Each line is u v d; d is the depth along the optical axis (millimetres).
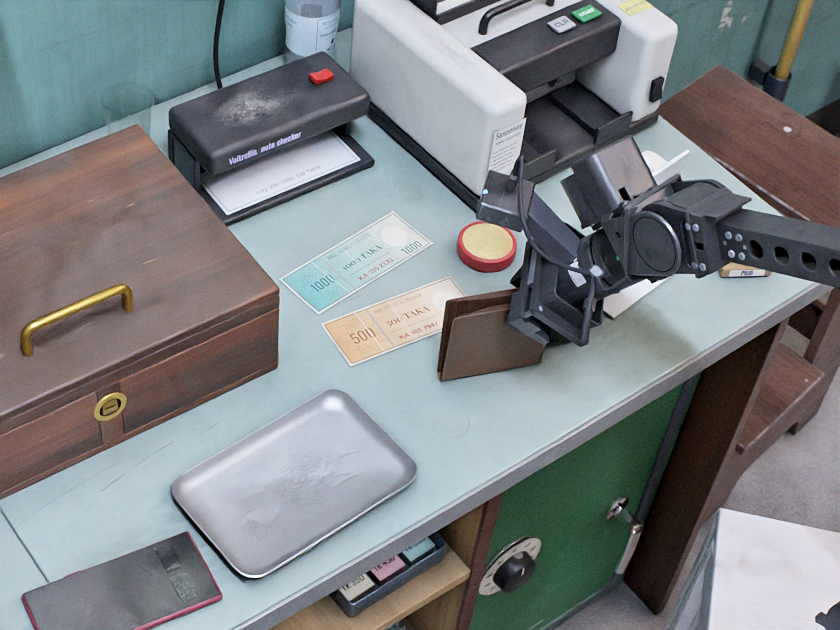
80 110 1604
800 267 1059
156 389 1317
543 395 1394
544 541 1819
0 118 1541
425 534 1313
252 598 1237
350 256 1510
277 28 1703
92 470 1321
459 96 1483
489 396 1392
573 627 2084
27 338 1242
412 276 1494
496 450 1349
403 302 1469
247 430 1357
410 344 1433
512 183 1231
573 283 1274
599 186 1211
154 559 1249
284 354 1420
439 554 1524
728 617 1319
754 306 1481
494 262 1489
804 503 2239
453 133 1522
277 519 1287
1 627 1209
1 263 1332
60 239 1354
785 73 2388
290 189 1559
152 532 1278
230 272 1332
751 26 2360
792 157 2034
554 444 1357
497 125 1464
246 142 1486
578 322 1290
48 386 1237
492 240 1506
